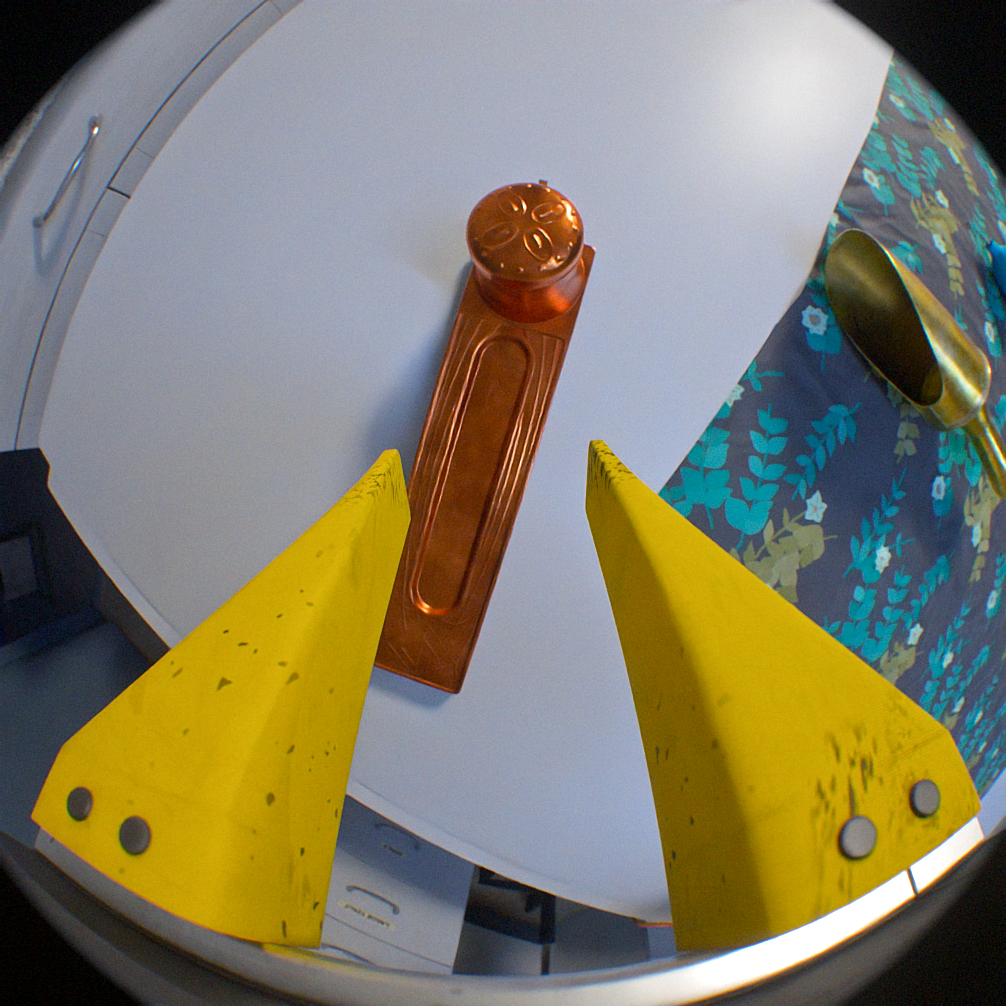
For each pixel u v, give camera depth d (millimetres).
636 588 63
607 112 216
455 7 202
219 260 266
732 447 248
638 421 254
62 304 314
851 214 201
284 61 225
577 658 282
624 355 248
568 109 219
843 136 185
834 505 243
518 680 290
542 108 221
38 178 166
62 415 312
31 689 745
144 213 265
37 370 326
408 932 670
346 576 64
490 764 306
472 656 291
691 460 253
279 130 241
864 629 253
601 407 255
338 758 52
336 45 219
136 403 294
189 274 270
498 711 296
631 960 843
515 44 209
